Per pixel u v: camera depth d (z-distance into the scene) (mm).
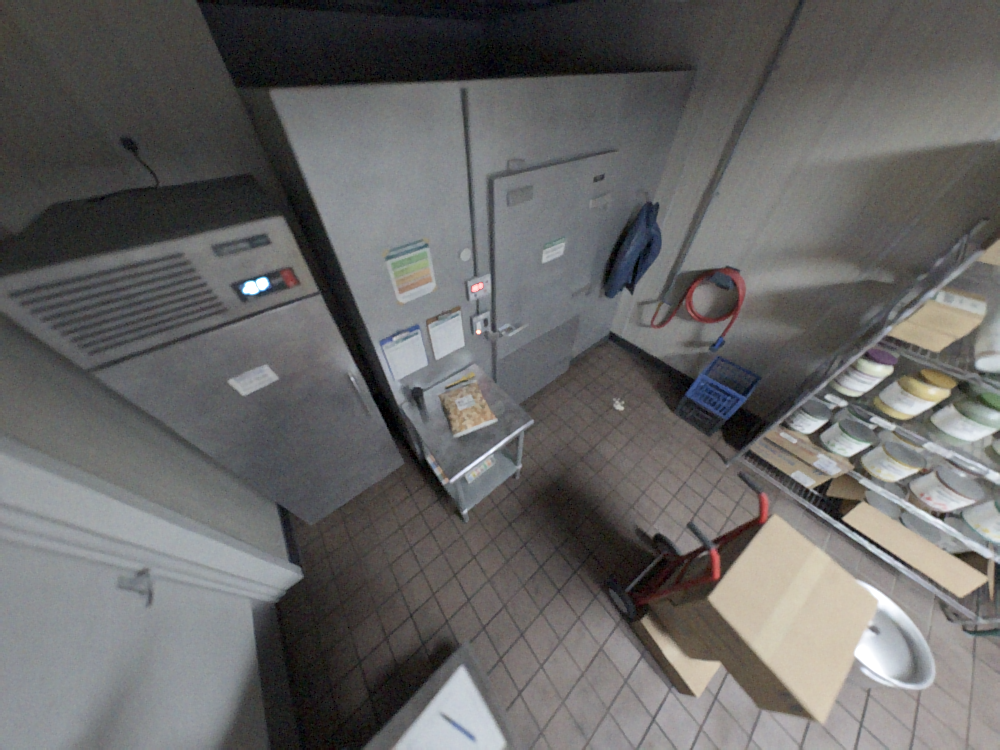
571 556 1950
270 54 2241
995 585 1792
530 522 2103
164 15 1118
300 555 1986
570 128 1521
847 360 1535
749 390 2383
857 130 1528
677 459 2415
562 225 1825
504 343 2124
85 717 792
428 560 1953
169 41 1154
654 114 1869
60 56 1038
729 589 1046
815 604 1013
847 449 1750
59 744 726
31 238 903
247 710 1256
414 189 1200
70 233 926
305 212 1323
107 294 846
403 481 2342
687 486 2258
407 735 907
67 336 843
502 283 1768
